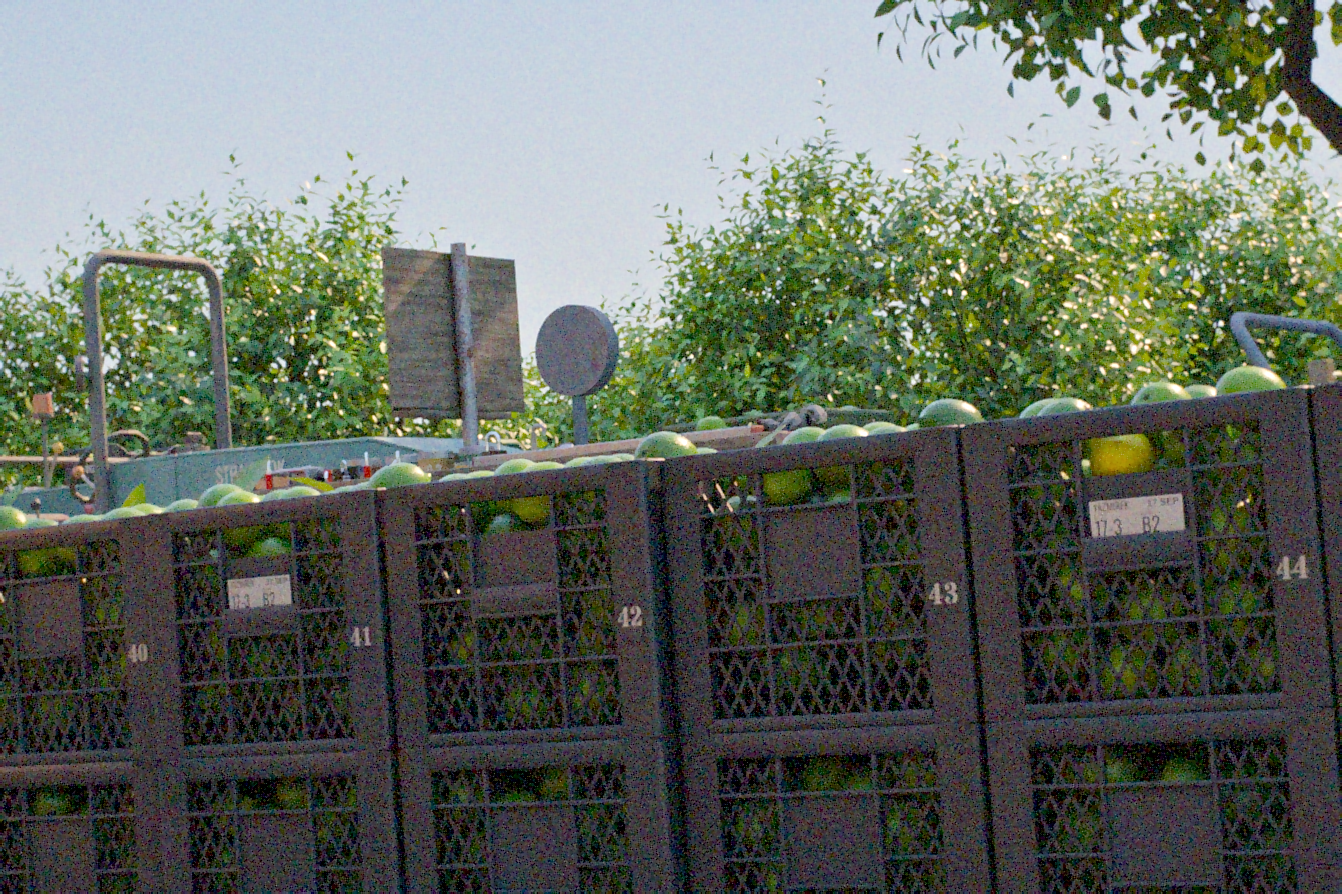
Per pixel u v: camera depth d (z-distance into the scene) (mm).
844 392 18822
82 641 3500
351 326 21151
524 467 3199
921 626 2865
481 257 7379
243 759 3331
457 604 3171
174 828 3392
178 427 20565
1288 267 22366
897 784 2878
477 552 3155
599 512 3086
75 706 3514
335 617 3263
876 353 19118
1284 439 2638
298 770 3282
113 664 3479
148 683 3436
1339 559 2606
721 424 5833
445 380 7213
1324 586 2619
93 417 10634
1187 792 2693
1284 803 2641
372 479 3316
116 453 15331
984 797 2818
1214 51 11916
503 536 3135
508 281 7462
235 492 3397
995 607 2805
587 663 3105
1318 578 2619
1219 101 14062
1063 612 2841
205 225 21455
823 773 2998
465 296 7246
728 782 2994
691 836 3012
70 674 3644
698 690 3009
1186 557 2692
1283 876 2641
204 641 3378
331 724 3658
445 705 3179
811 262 18480
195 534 3455
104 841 3551
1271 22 14173
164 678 3404
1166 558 2703
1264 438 2649
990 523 2809
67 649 3520
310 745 3273
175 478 10483
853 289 18235
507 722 3131
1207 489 2781
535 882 3102
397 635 3210
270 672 3338
